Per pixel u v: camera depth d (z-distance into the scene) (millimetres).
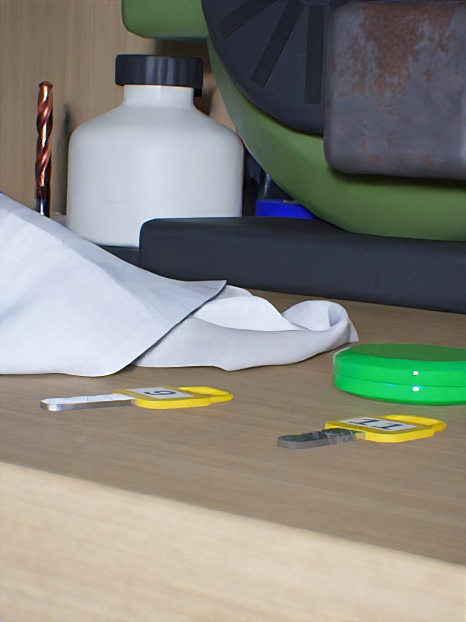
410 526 338
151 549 354
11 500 380
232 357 537
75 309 513
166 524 351
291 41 744
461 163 665
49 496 373
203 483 371
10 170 1303
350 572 322
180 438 423
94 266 533
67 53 1258
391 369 488
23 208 546
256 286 819
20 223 537
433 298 753
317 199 806
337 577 324
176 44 1190
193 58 919
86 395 484
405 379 487
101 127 905
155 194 894
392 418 459
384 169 691
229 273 826
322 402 489
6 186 1307
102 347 510
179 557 349
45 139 1023
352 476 385
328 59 703
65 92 1262
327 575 325
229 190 916
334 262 785
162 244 852
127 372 532
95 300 519
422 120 674
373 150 689
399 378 487
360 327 683
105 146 898
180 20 845
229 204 917
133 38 1216
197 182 899
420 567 313
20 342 504
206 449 410
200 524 346
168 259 850
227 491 364
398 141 681
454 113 664
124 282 536
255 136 819
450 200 757
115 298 525
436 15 668
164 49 1197
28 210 546
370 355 497
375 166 692
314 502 356
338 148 700
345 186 782
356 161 697
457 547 323
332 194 793
